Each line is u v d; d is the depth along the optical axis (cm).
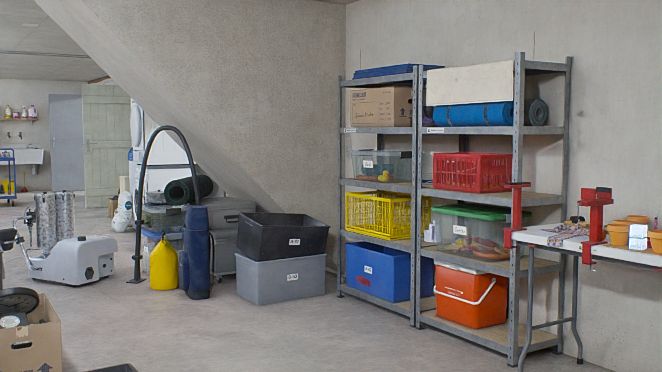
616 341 334.4
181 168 736.5
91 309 451.3
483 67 348.9
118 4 435.9
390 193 485.1
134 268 533.4
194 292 474.8
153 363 346.7
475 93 354.6
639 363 324.0
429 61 448.0
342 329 406.2
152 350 367.2
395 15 477.8
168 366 342.3
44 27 649.8
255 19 490.5
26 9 553.2
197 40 467.2
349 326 412.4
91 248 522.0
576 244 285.7
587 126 343.4
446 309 392.1
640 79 316.9
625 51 323.0
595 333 344.8
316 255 482.9
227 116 483.8
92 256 523.3
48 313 330.8
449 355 359.3
